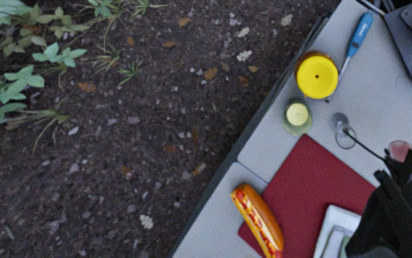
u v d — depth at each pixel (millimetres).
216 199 752
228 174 754
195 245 748
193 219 1007
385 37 768
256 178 754
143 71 1580
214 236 748
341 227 725
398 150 755
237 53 1583
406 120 759
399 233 291
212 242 748
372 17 750
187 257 747
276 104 761
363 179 749
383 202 351
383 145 757
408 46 741
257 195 727
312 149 752
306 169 750
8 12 1200
